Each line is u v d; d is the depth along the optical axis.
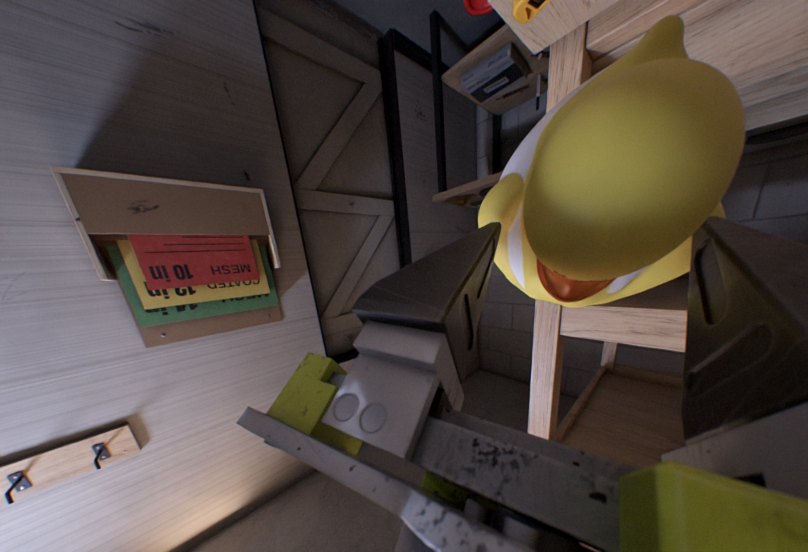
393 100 1.261
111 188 0.615
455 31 1.214
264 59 0.868
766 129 0.548
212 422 0.929
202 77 0.772
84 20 0.618
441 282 0.065
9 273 0.602
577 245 0.054
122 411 0.767
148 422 0.810
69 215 0.647
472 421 0.062
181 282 0.730
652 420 0.633
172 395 0.840
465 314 0.071
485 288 0.086
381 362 0.062
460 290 0.061
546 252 0.062
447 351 0.060
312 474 1.239
